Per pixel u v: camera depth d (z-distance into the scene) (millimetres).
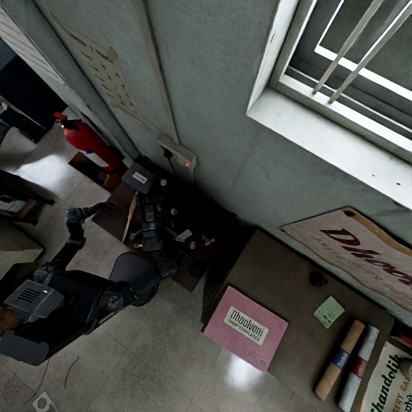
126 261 1580
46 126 978
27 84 818
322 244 701
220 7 240
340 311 932
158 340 1682
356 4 1227
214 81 349
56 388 1606
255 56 267
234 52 280
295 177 456
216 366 1641
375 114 351
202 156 675
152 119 655
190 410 1576
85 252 1838
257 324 910
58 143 2076
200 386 1611
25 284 630
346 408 817
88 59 555
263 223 940
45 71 652
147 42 352
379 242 459
